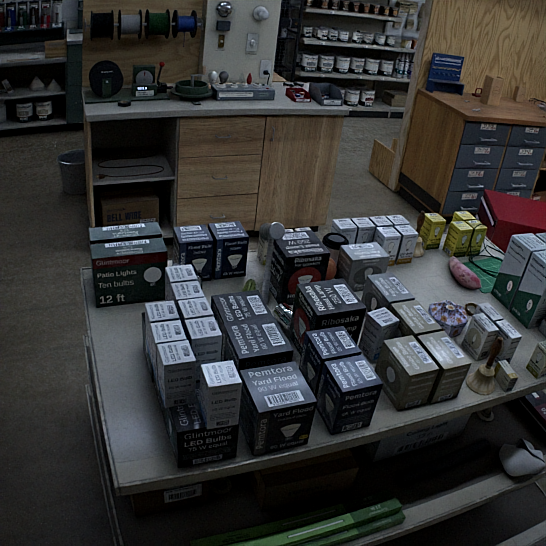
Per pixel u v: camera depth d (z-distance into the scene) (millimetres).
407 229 1804
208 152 3053
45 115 4773
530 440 1676
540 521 1783
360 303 1338
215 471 1080
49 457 1987
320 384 1219
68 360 2454
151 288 1495
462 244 1896
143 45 3080
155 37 3077
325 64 5671
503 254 1990
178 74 3265
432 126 3867
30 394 2242
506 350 1407
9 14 4328
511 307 1662
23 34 4712
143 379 1269
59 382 2330
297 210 3492
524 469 1506
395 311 1415
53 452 2011
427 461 1581
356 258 1605
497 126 3669
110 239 1468
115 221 3184
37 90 4684
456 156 3699
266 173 3262
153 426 1155
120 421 1153
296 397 1091
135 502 1278
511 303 1668
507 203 3680
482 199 3823
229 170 3164
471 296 1724
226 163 3132
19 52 4626
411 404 1280
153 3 2951
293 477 1354
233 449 1096
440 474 1541
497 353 1300
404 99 6325
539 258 1526
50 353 2474
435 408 1290
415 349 1287
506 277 1672
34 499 1813
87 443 2078
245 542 1268
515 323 1624
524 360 1476
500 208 3586
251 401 1083
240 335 1232
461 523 1775
